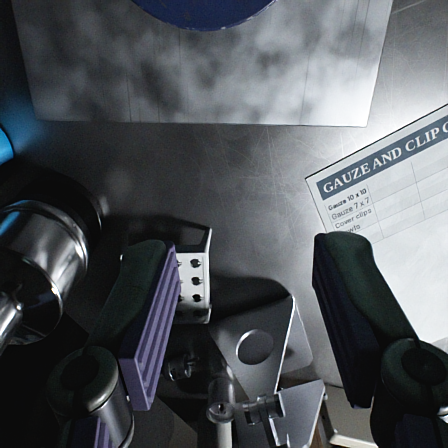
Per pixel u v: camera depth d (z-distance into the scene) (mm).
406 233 405
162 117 325
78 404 55
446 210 393
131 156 358
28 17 287
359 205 388
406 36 313
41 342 1394
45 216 303
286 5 287
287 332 388
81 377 58
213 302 448
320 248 86
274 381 352
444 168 370
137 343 65
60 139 349
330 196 382
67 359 62
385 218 396
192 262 419
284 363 493
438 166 369
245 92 317
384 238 408
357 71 311
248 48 301
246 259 419
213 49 300
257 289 440
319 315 462
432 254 419
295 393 437
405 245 413
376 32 297
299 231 403
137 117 325
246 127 347
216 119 327
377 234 405
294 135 352
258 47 300
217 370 506
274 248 413
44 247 279
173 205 384
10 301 258
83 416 56
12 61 316
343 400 508
